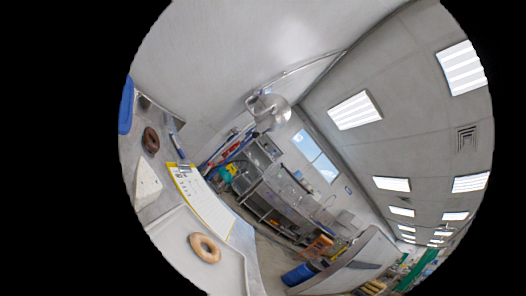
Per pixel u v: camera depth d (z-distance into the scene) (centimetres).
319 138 388.7
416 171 182.8
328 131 352.6
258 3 19.7
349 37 102.2
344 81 203.6
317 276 63.8
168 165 19.7
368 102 185.9
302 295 39.8
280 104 106.6
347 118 249.9
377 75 149.4
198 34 15.1
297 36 55.7
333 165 397.9
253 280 11.0
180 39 10.4
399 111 156.5
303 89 236.9
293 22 41.0
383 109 179.7
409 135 162.9
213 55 28.5
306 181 332.0
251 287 7.4
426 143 137.7
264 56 55.4
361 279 72.6
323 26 57.9
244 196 252.5
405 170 209.9
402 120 160.6
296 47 68.2
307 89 271.8
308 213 335.6
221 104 63.8
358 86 189.0
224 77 45.6
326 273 64.5
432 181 148.8
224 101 64.1
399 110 155.5
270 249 147.6
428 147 136.6
